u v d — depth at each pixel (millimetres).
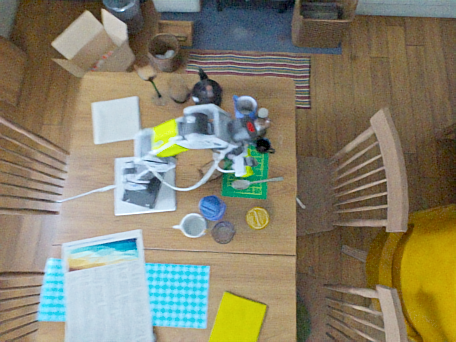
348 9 1789
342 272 1644
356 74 1921
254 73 1917
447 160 1789
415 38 1982
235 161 684
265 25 1992
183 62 1943
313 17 1844
